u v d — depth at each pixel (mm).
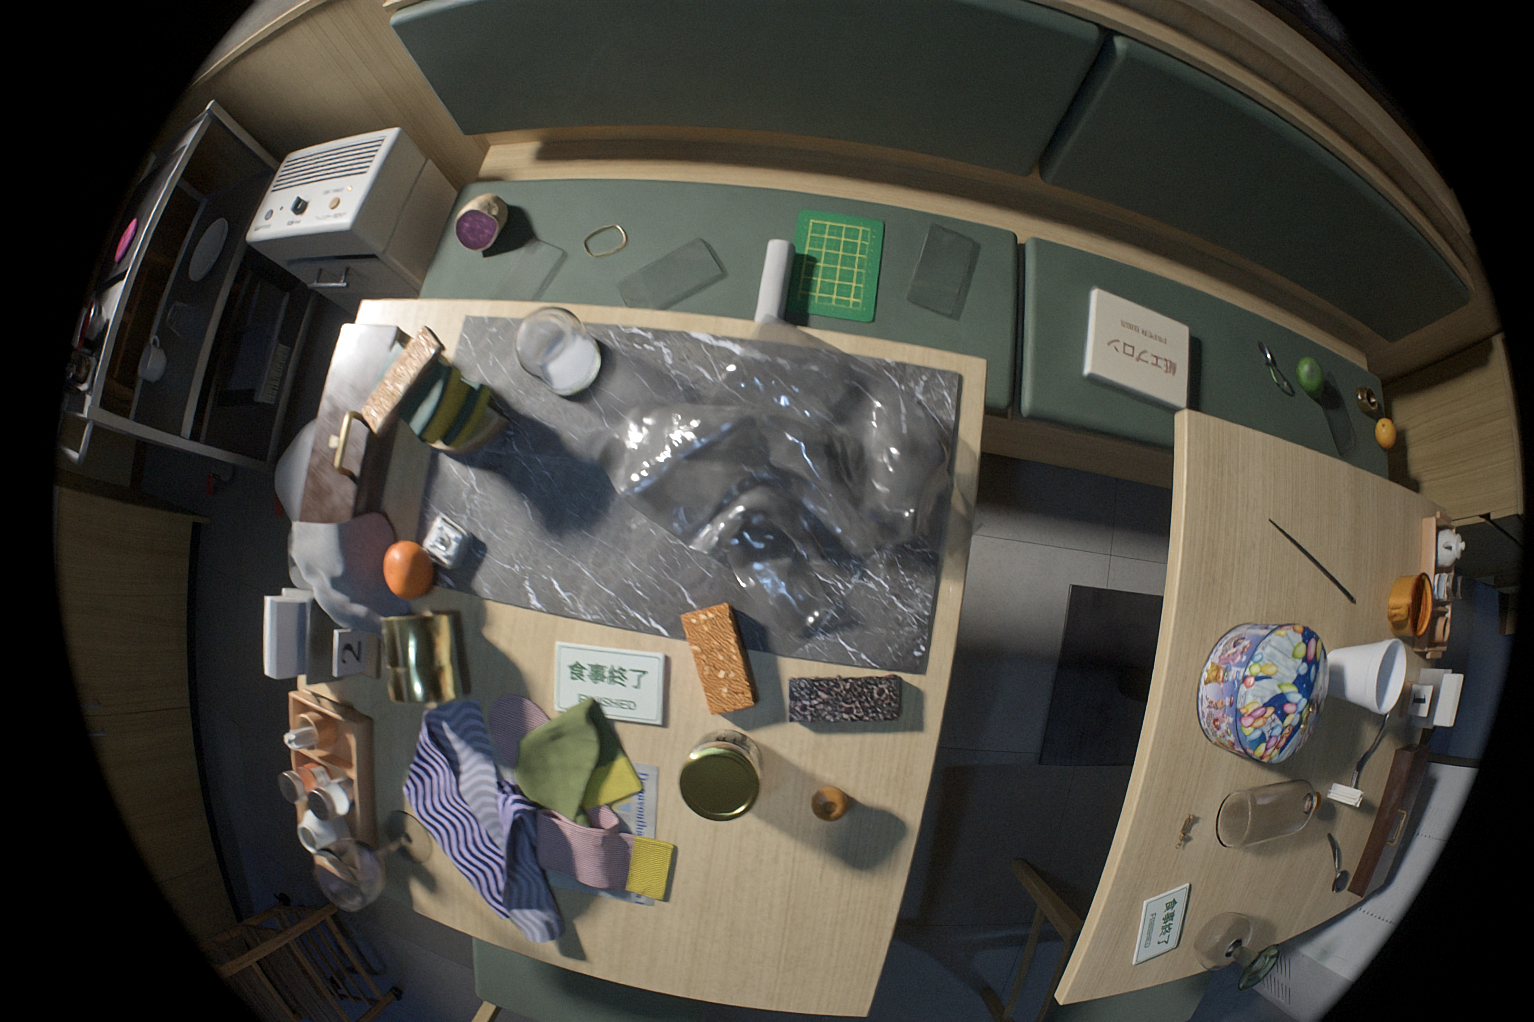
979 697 1316
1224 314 948
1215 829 592
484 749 606
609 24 656
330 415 585
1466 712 1255
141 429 680
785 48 701
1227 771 600
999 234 958
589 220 961
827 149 1027
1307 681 486
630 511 631
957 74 696
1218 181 724
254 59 550
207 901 957
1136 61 556
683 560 626
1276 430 926
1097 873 1264
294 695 572
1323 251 747
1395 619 568
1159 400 911
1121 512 1357
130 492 1159
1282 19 425
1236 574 626
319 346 1408
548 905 573
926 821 1287
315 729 557
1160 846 592
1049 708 1312
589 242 957
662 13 637
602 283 948
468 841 580
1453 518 857
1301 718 484
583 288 948
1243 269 1019
